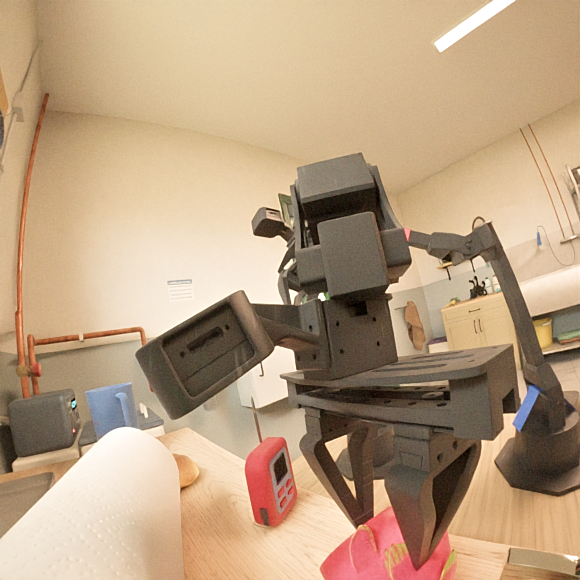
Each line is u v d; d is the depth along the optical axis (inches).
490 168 104.70
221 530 9.45
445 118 82.25
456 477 3.73
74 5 25.51
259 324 3.79
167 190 58.90
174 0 32.29
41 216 38.79
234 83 56.02
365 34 47.76
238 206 71.77
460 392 2.93
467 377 2.64
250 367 3.46
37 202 38.49
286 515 10.05
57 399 22.70
